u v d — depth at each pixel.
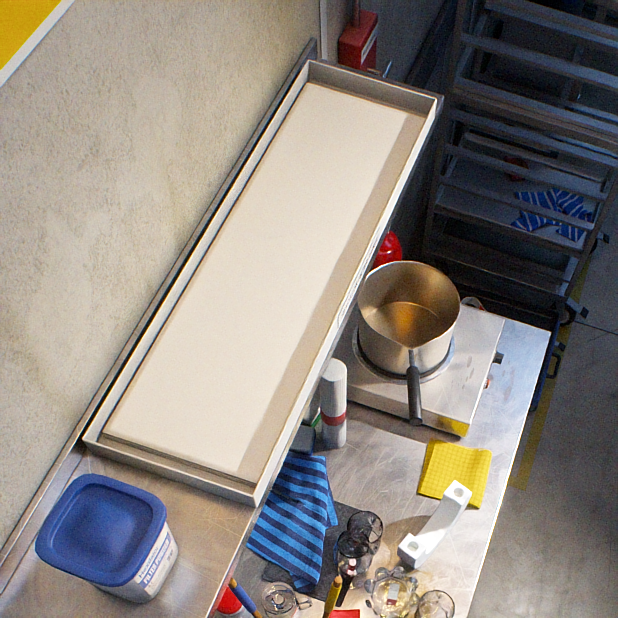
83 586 0.782
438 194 2.489
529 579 2.366
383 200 1.024
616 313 2.844
